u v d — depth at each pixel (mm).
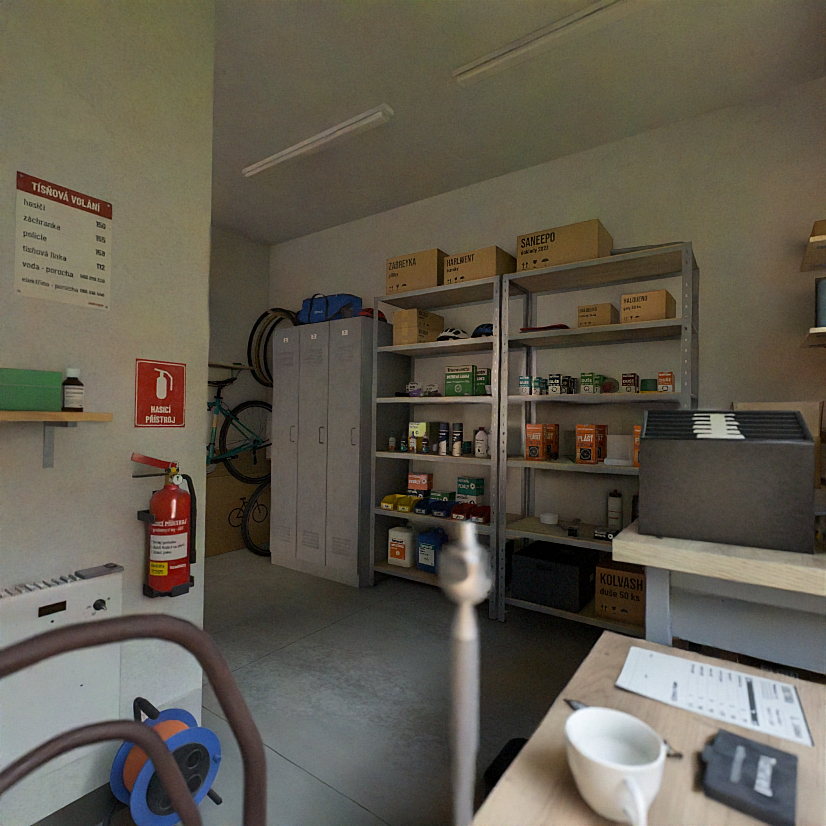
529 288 2924
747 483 835
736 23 1944
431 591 3107
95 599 1215
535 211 3035
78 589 1184
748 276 2390
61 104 1220
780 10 1880
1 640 1062
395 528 3236
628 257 2306
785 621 798
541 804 453
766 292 2347
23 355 1160
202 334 1539
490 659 2231
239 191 3451
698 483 871
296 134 2748
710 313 2480
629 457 2411
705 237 2499
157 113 1418
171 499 1344
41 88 1186
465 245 3323
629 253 2306
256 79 2306
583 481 2835
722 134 2464
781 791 456
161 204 1429
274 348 3654
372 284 3803
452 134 2726
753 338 2374
